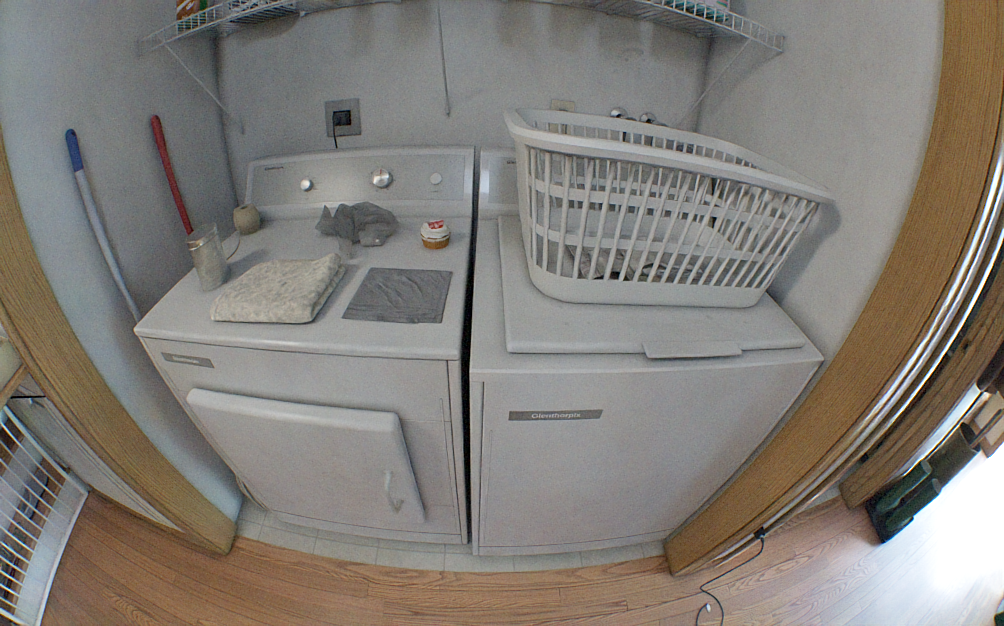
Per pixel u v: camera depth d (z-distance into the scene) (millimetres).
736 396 551
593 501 757
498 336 544
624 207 458
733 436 635
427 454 680
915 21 177
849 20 320
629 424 573
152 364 693
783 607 722
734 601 798
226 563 824
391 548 1009
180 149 738
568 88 934
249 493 991
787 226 468
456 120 988
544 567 986
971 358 494
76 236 422
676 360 512
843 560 785
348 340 516
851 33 330
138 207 615
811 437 517
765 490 619
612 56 871
